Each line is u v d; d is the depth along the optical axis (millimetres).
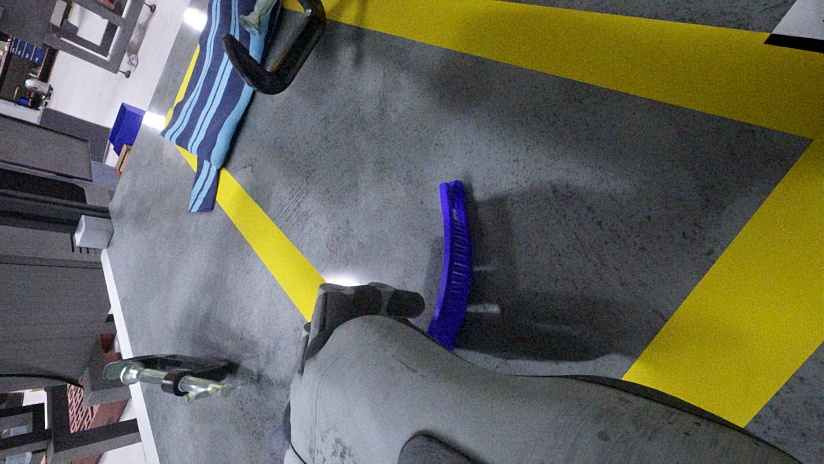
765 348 105
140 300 414
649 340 122
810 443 97
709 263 116
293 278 247
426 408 57
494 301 157
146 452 340
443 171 187
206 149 344
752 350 106
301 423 72
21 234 1393
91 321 1595
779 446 100
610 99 144
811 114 108
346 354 69
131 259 460
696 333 115
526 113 165
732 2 125
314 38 277
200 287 329
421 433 55
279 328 247
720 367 110
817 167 105
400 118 213
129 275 453
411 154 203
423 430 55
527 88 167
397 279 192
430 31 211
